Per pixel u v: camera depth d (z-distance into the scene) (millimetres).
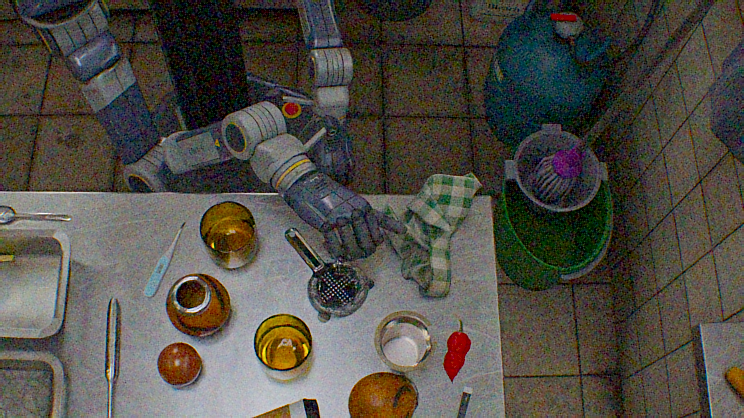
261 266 1173
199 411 1088
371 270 1179
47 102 2276
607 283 2143
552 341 2074
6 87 2291
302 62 2364
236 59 1702
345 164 1451
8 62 2324
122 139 1246
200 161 1163
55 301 1070
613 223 2126
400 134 2287
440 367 1128
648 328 1868
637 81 1553
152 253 1172
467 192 1199
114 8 2267
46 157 2208
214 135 1115
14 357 1062
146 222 1191
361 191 2213
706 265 1569
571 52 1867
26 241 1117
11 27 2374
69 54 1149
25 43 2353
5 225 1177
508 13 2394
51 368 1086
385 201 1222
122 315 1134
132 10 2395
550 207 1907
